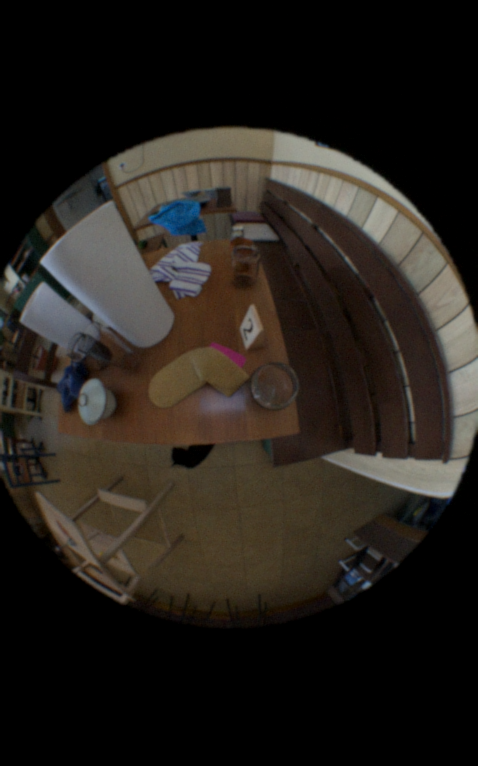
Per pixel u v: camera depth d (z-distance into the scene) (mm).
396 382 297
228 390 277
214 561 670
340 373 605
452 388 108
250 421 274
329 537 688
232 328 326
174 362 302
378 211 144
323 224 423
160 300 261
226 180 685
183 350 314
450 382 112
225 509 819
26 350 276
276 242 886
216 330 325
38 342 1268
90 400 215
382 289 292
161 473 886
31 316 117
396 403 295
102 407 224
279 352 310
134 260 157
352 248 344
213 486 867
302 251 641
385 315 308
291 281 754
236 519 796
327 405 570
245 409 280
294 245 693
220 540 741
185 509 815
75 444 909
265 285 362
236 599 449
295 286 743
